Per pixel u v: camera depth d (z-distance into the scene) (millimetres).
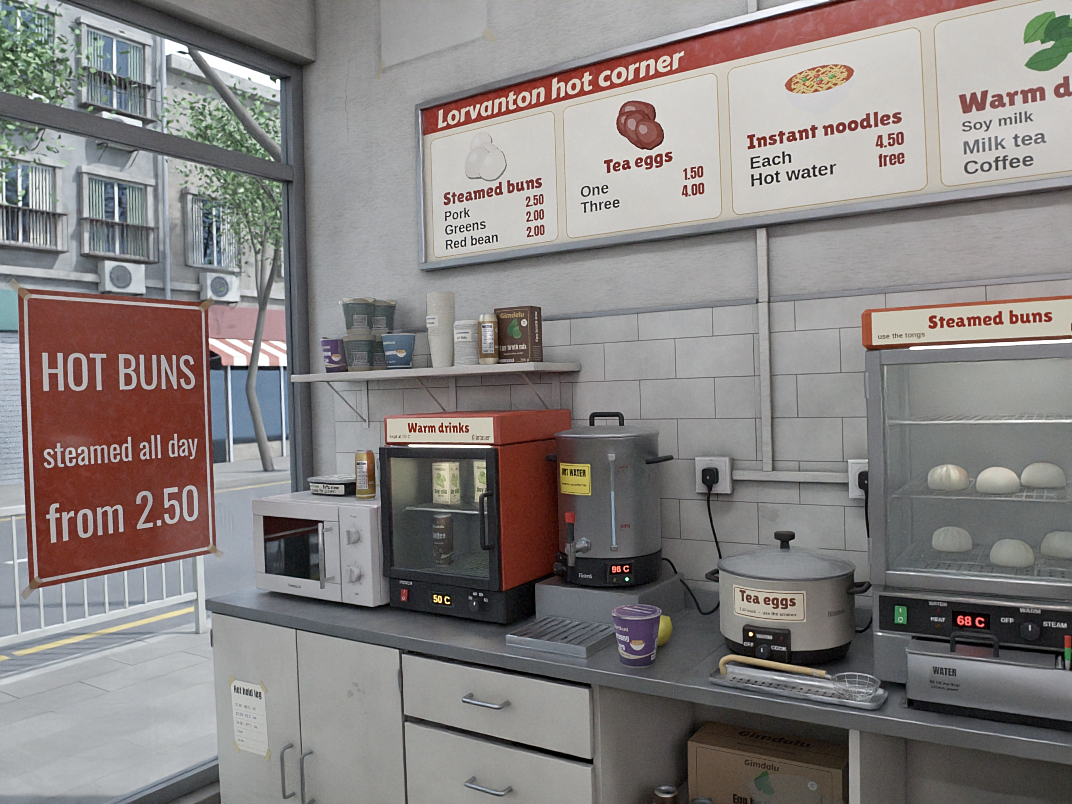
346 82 2662
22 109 2000
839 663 1606
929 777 1762
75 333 2130
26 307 2025
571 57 2215
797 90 1880
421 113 2466
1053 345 1291
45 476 2057
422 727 1872
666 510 2093
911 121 1752
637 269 2126
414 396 2528
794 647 1571
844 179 1830
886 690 1415
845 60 1821
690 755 1857
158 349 2332
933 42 1723
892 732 1328
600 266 2183
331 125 2702
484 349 2144
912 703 1387
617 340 2155
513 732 1737
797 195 1887
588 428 1948
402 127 2538
